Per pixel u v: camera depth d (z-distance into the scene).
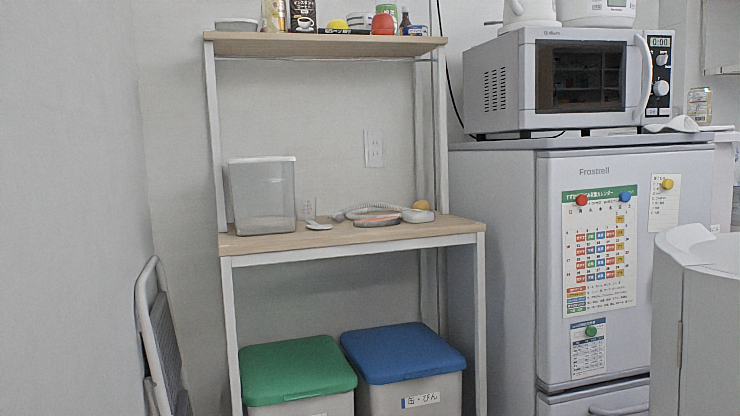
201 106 1.476
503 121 1.322
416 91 1.621
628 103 1.312
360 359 1.408
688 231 0.794
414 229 1.252
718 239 0.783
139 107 1.417
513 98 1.270
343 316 1.669
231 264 1.139
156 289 1.471
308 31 1.387
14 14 0.539
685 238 0.768
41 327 0.545
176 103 1.456
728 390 0.585
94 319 0.764
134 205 1.205
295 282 1.611
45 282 0.568
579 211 1.173
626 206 1.210
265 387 1.255
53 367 0.572
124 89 1.193
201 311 1.538
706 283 0.598
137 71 1.418
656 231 1.243
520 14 1.265
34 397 0.511
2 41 0.502
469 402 1.616
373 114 1.624
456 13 1.667
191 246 1.510
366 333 1.586
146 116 1.437
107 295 0.859
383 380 1.312
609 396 1.259
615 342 1.246
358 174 1.632
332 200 1.617
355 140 1.617
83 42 0.831
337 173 1.612
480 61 1.411
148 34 1.416
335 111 1.589
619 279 1.227
